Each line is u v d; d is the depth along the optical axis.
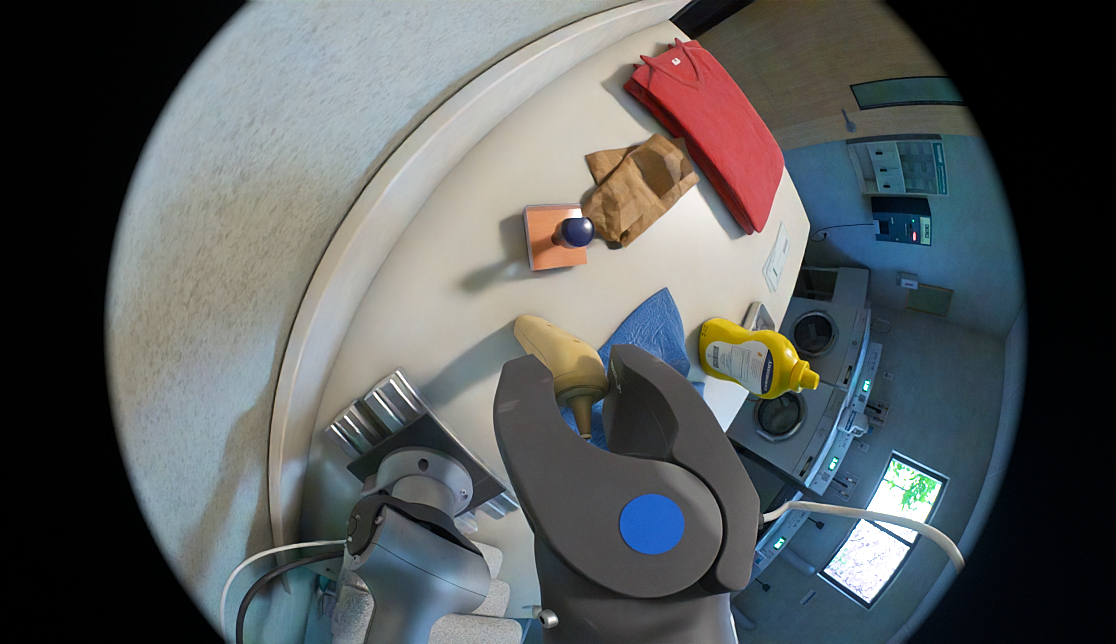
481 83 0.132
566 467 0.070
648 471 0.068
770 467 1.788
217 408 0.055
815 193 1.268
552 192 0.258
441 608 0.101
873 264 1.189
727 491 0.059
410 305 0.232
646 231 0.306
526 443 0.078
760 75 0.650
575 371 0.141
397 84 0.084
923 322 0.832
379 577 0.088
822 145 0.889
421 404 0.239
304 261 0.118
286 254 0.094
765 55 0.515
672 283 0.336
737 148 0.301
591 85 0.238
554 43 0.137
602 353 0.312
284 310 0.117
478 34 0.092
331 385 0.212
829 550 0.829
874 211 0.796
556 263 0.254
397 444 0.208
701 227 0.337
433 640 0.116
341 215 0.134
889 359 1.140
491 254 0.251
